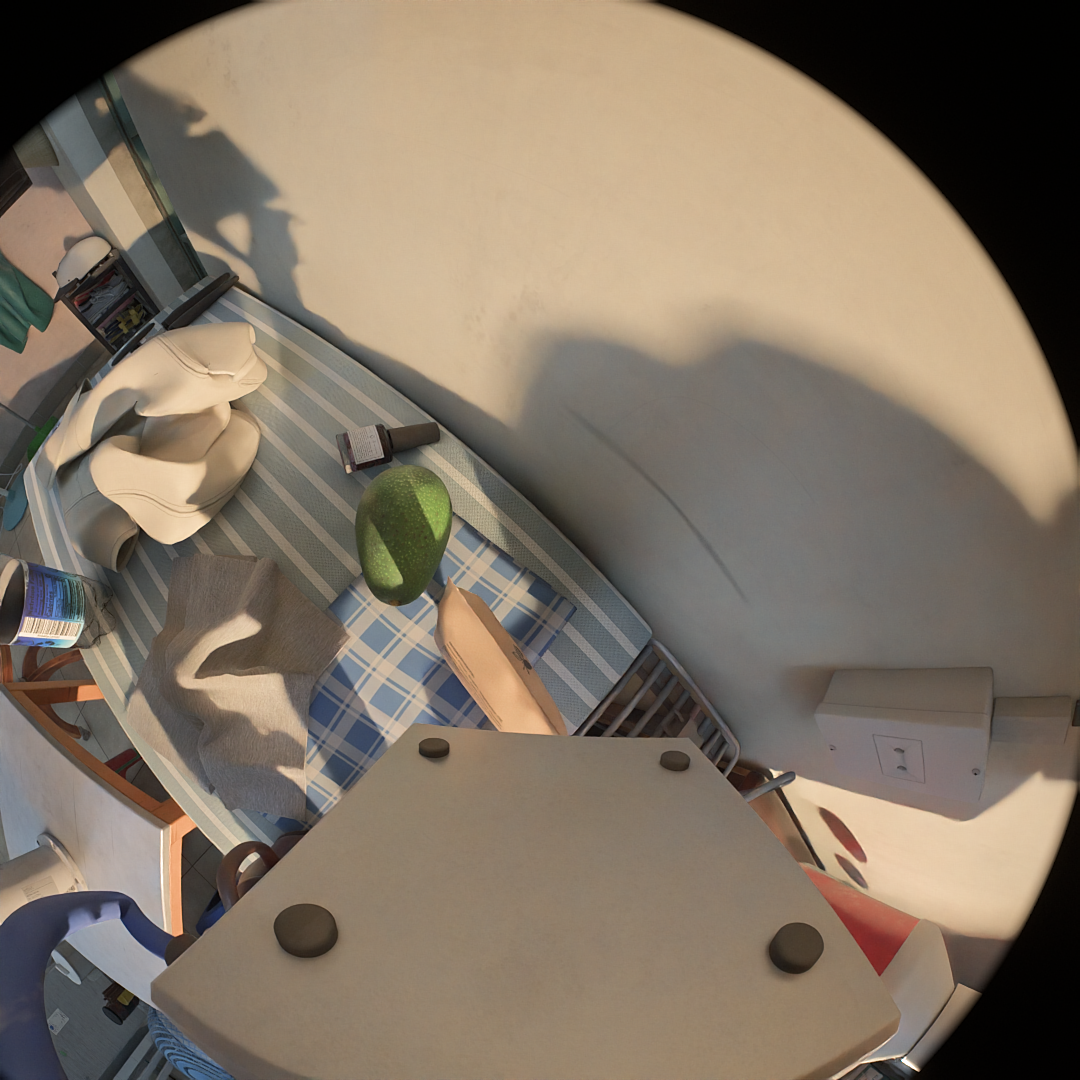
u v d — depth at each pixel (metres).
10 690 0.260
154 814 0.269
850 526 0.097
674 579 0.249
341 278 0.220
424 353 0.254
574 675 0.288
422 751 0.067
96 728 0.983
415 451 0.297
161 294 0.757
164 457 0.240
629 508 0.233
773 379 0.088
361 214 0.141
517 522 0.297
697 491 0.171
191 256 0.680
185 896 0.946
